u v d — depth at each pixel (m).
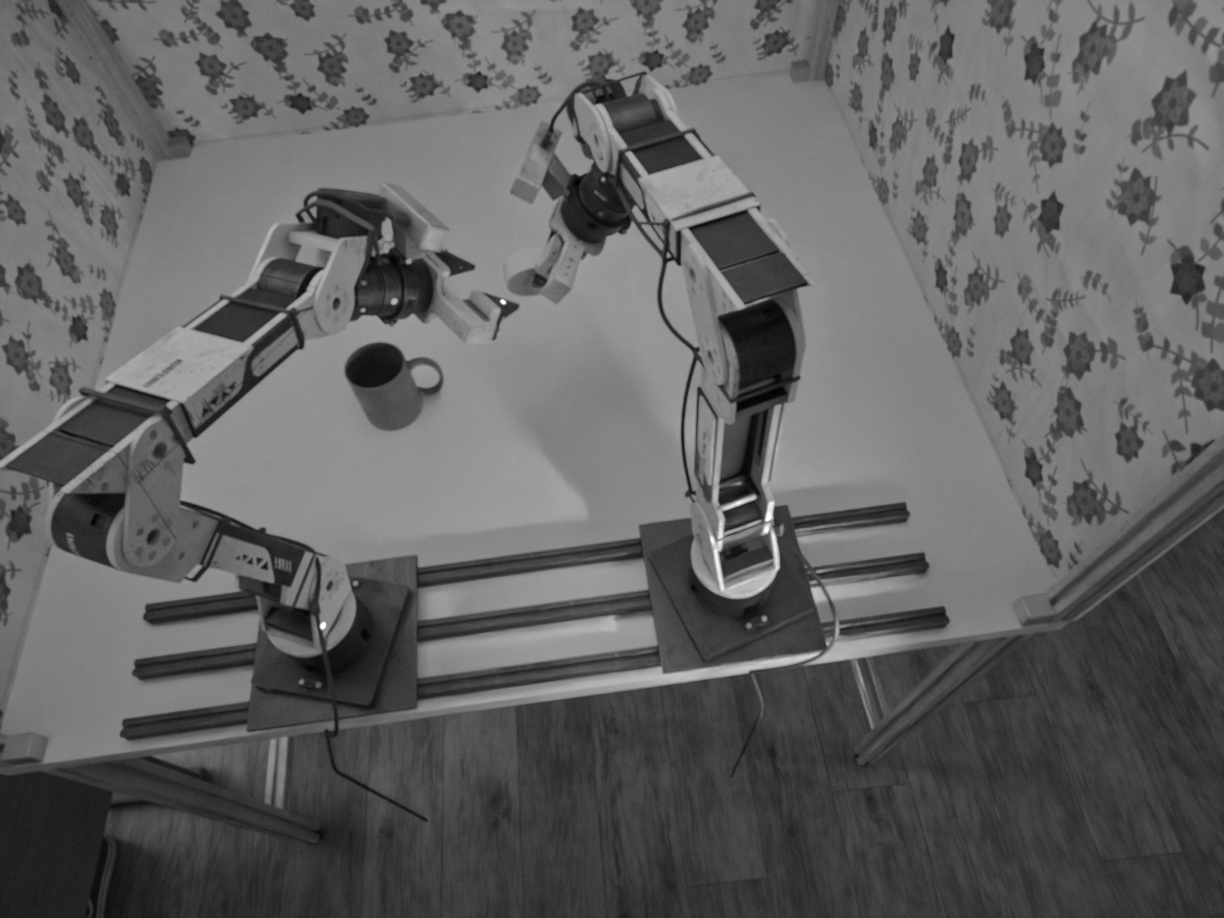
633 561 0.971
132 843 1.674
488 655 0.918
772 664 0.903
